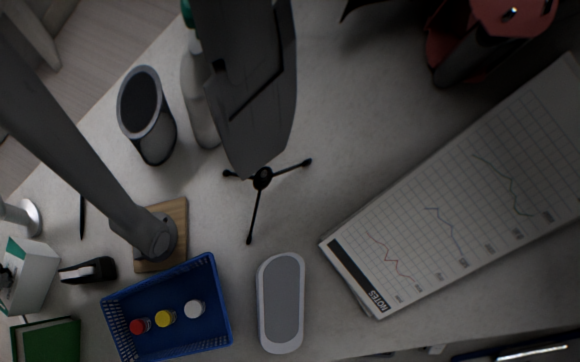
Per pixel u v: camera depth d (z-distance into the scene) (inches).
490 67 10.20
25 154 63.59
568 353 18.36
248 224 16.47
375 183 13.20
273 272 14.76
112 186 9.91
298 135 13.75
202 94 11.32
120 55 46.51
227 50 7.76
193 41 9.87
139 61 15.53
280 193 15.10
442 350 21.42
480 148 10.95
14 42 47.78
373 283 14.39
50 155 7.07
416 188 12.23
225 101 8.91
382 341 15.83
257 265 17.21
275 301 15.34
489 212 11.55
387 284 14.14
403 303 14.17
